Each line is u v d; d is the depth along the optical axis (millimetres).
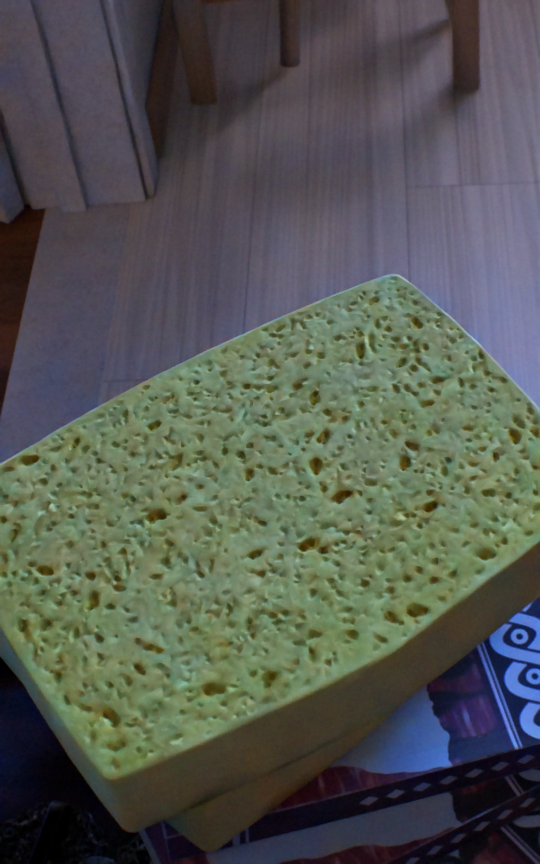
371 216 1726
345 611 397
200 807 404
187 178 1812
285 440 436
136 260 1724
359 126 1840
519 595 426
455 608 397
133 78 1675
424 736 453
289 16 1885
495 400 440
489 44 1925
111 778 370
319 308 469
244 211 1758
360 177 1774
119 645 395
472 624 414
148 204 1789
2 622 402
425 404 442
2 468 436
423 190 1745
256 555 412
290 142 1835
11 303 1703
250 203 1767
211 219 1756
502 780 462
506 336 1575
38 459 438
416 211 1722
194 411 445
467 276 1641
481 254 1662
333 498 422
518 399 440
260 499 423
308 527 415
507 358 1554
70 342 1647
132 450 437
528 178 1738
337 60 1939
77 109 1679
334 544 412
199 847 433
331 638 392
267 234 1726
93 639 397
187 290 1680
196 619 399
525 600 432
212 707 381
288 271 1681
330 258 1687
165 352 1620
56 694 386
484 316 1598
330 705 393
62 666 392
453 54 1822
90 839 546
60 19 1576
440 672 423
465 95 1857
